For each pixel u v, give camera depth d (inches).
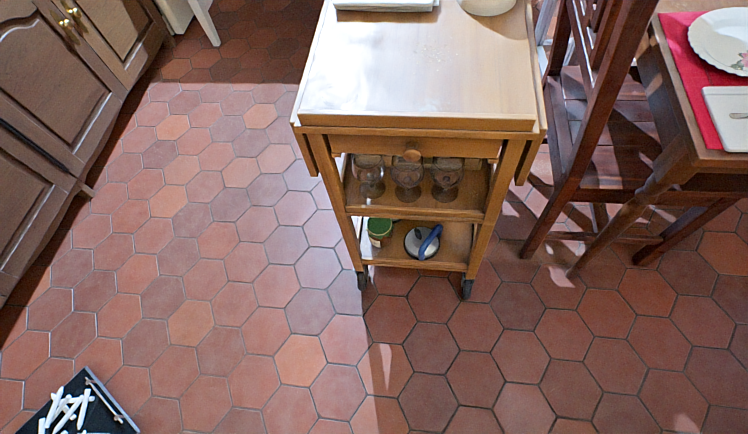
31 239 55.35
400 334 50.45
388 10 31.10
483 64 27.30
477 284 52.75
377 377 48.14
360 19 31.07
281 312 53.29
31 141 54.30
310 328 51.90
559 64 43.54
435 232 44.52
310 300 53.81
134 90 79.01
